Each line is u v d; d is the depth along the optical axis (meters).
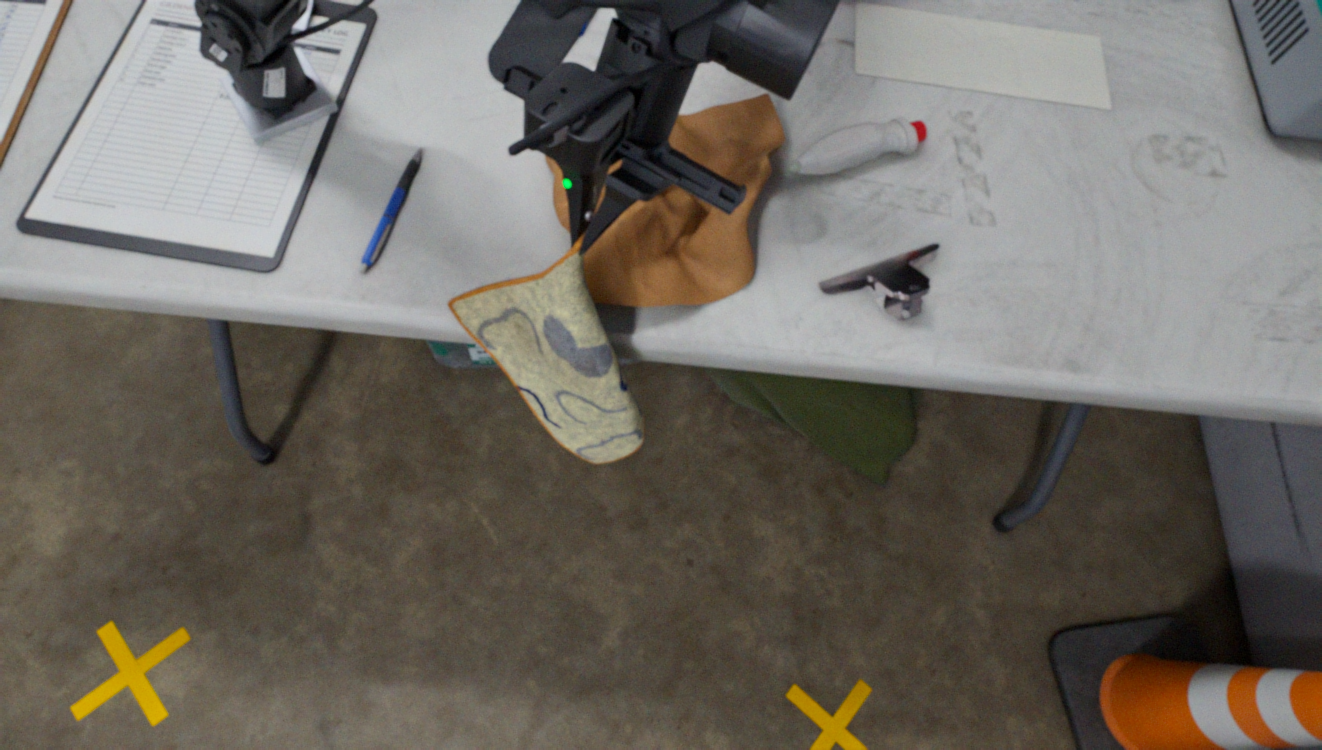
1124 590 1.381
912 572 1.367
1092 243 0.759
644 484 1.394
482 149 0.750
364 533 1.325
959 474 1.445
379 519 1.336
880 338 0.701
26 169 0.705
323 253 0.693
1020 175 0.786
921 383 0.714
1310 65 0.777
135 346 1.425
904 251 0.739
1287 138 0.832
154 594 1.262
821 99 0.806
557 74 0.414
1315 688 0.961
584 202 0.523
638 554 1.345
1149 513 1.442
